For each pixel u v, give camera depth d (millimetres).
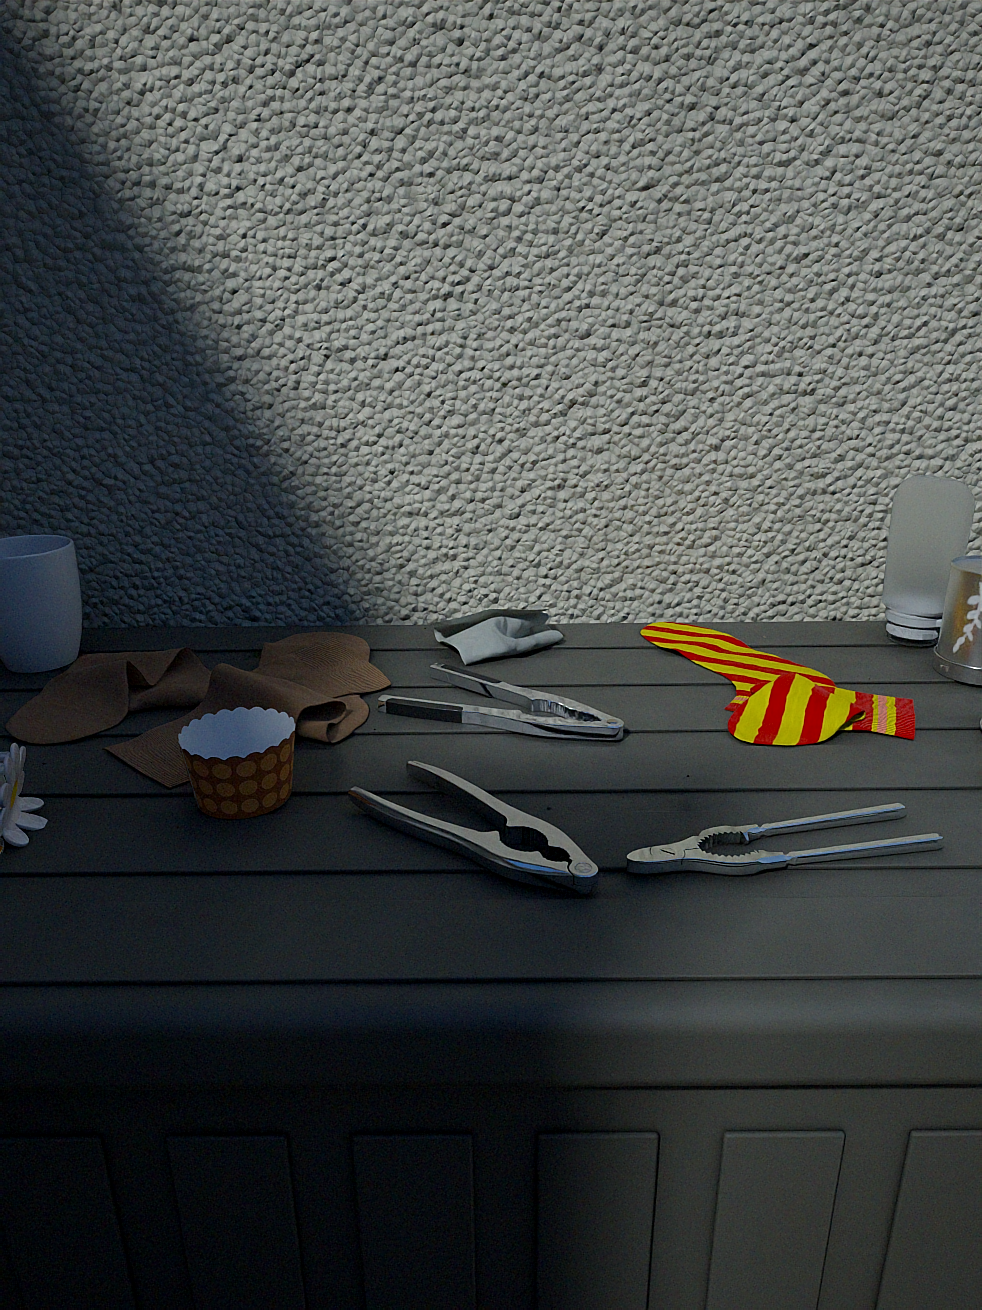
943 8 757
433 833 524
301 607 938
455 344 849
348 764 623
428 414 871
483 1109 451
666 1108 451
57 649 785
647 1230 475
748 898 478
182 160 796
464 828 521
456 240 818
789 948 440
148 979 425
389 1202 468
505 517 906
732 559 920
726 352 851
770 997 414
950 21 760
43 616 765
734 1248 479
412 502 900
